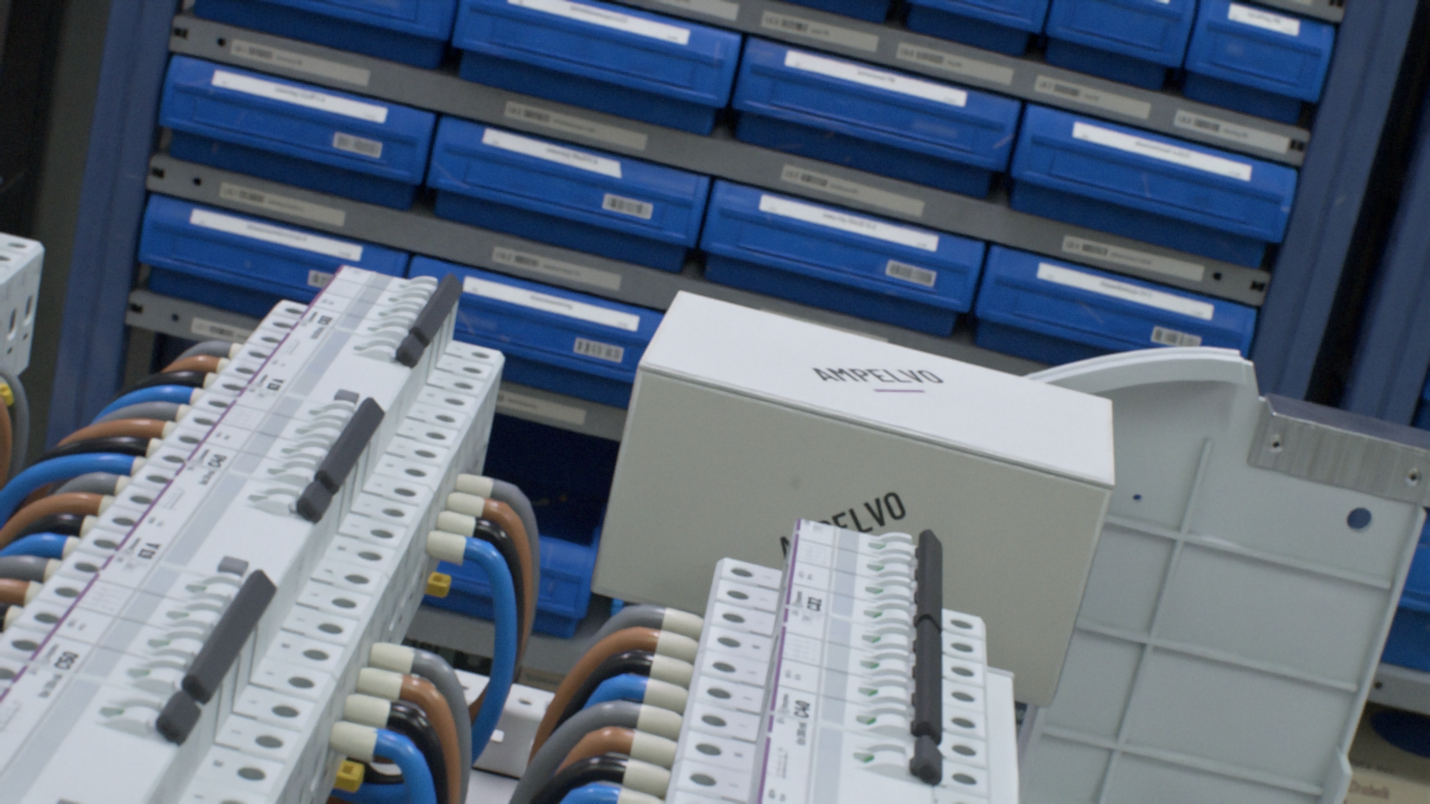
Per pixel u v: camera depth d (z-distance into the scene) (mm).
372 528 786
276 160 2259
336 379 845
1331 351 2609
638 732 739
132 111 2241
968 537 868
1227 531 996
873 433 861
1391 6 2134
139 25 2220
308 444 783
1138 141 2177
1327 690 1012
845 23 2179
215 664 628
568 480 2715
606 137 2223
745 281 2266
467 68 2216
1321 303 2216
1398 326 2215
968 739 740
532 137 2232
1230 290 2223
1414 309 2212
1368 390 2236
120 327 2303
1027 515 863
